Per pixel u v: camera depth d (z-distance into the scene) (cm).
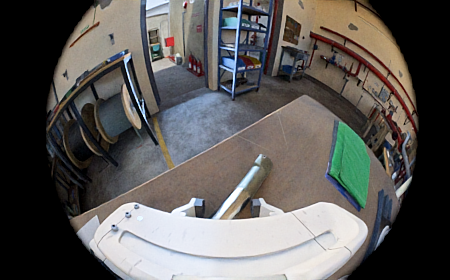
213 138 121.5
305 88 249.6
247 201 11.9
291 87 237.6
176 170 16.3
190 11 179.3
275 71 269.7
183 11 200.6
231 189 15.1
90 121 55.5
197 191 14.4
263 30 119.7
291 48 204.3
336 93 286.0
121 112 72.6
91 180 55.3
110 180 68.6
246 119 145.7
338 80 277.2
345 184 12.8
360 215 8.1
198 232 5.6
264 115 154.1
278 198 14.1
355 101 246.3
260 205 10.6
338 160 16.9
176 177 15.5
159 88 200.7
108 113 63.9
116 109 68.9
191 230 5.7
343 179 13.6
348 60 205.8
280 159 18.9
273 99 187.2
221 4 92.6
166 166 94.1
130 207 6.0
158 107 155.2
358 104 238.4
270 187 15.4
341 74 256.2
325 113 31.1
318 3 149.3
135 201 11.3
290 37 213.4
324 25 201.9
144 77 106.9
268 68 266.2
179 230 5.5
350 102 263.6
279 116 27.2
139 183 77.2
